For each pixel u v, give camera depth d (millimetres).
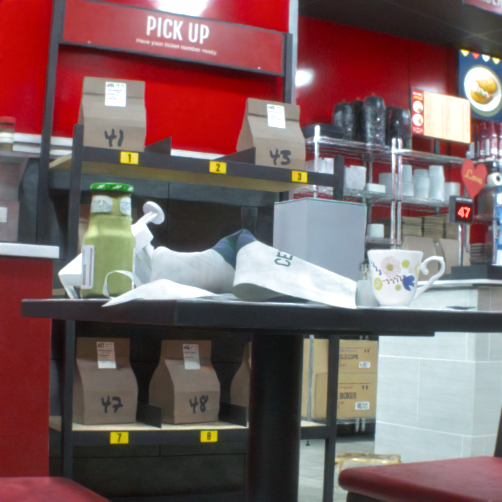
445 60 6621
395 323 1109
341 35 6215
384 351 4335
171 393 2747
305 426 2803
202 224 3100
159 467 2994
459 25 6091
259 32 3169
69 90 2902
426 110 6205
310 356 5581
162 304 1002
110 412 2668
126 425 2659
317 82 6108
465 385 3818
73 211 2497
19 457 2324
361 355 5794
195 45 3055
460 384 3847
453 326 1152
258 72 3163
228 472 3107
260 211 3201
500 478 1501
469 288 3838
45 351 2371
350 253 1637
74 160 2503
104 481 2905
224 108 3153
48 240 2855
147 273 1511
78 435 2477
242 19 3198
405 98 6440
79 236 2669
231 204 3151
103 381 2666
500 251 4359
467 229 6186
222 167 2708
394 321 1108
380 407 4332
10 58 2814
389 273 1452
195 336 3072
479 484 1445
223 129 3148
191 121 3095
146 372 2988
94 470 2891
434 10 5822
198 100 3109
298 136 3009
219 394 2860
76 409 2665
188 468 3041
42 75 2861
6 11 2810
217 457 3091
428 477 1521
